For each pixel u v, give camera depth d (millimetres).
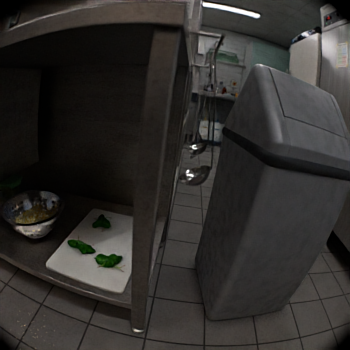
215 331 607
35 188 993
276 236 501
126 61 731
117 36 369
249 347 530
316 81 1395
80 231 737
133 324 545
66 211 863
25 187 979
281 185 444
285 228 494
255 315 674
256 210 473
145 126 331
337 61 1019
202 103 3899
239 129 599
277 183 441
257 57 2967
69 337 484
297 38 1632
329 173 437
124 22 249
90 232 744
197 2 665
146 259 429
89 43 421
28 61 562
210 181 1985
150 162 352
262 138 459
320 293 749
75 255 616
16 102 656
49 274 525
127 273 594
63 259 584
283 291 616
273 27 2519
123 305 510
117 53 567
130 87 836
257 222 478
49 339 445
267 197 453
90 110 885
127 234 776
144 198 377
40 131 940
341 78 1013
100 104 872
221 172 733
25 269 523
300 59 1642
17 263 520
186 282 838
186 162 2437
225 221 645
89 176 1002
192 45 749
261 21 2443
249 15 2354
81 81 837
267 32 2832
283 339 542
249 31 3062
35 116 817
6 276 614
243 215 525
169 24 249
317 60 1320
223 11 2451
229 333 597
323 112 477
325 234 528
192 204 1517
